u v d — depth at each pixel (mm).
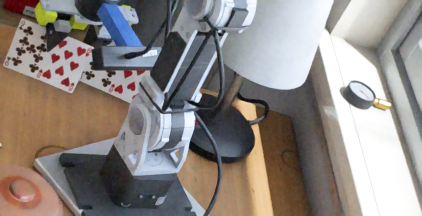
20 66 1673
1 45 1711
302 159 1828
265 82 1619
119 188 1500
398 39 1840
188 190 1642
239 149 1739
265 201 1704
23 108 1618
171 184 1521
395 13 1855
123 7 1661
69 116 1652
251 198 1694
